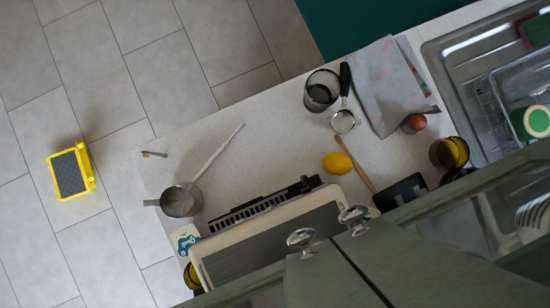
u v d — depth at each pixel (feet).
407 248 1.277
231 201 3.638
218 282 2.521
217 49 6.694
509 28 3.706
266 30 6.705
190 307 1.765
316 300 1.176
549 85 3.689
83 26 6.706
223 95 6.669
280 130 3.658
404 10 6.700
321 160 3.650
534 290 0.694
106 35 6.700
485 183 1.750
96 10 6.715
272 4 6.719
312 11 6.696
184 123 6.654
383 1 6.704
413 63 3.672
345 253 1.574
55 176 6.404
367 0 6.704
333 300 1.116
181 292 6.567
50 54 6.690
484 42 3.701
